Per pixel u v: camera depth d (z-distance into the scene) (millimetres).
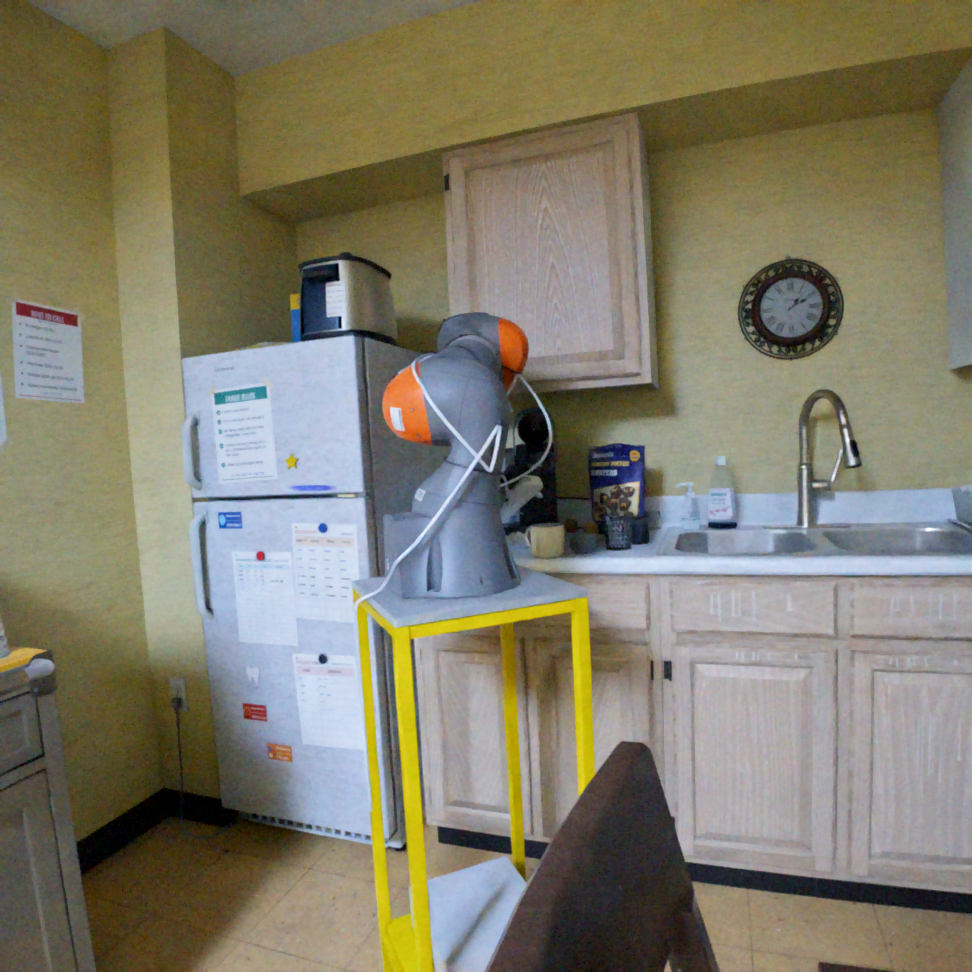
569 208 1877
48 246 1809
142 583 2099
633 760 411
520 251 1935
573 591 1160
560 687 1686
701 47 1712
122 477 2043
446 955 1175
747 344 2044
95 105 1954
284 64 2144
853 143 1895
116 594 2006
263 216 2366
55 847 1102
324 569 1809
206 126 2087
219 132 2146
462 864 1830
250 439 1858
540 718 1704
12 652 1108
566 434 2261
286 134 2161
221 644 1955
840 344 1954
